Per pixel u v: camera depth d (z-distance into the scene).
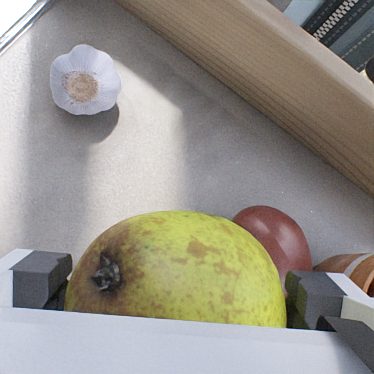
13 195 0.262
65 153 0.276
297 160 0.317
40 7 0.293
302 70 0.245
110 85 0.255
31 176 0.267
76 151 0.278
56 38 0.292
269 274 0.085
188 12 0.264
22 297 0.082
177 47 0.309
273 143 0.315
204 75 0.314
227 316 0.072
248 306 0.075
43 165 0.270
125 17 0.308
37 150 0.272
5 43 0.282
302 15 0.308
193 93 0.308
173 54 0.311
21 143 0.270
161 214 0.089
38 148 0.272
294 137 0.318
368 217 0.321
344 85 0.235
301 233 0.247
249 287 0.077
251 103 0.313
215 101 0.311
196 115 0.305
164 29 0.298
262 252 0.090
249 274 0.079
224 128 0.308
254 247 0.088
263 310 0.078
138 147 0.289
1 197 0.260
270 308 0.080
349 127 0.264
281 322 0.085
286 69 0.253
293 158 0.316
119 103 0.292
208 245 0.079
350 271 0.234
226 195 0.296
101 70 0.248
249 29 0.243
